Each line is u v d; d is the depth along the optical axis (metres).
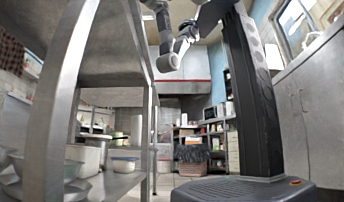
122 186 0.458
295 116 0.901
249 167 0.590
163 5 0.743
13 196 0.190
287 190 0.354
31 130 0.163
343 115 0.526
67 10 0.228
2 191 0.200
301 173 0.786
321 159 0.642
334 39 0.553
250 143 0.610
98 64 0.910
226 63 3.226
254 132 0.599
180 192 0.490
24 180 0.143
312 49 0.715
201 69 3.473
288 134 0.965
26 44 0.596
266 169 0.513
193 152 2.419
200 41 3.575
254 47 0.687
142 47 0.773
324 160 0.619
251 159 0.589
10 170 0.391
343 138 0.514
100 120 3.967
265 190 0.401
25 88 2.257
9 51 0.545
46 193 0.142
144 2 0.704
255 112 0.608
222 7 0.799
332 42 0.569
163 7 0.743
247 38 0.689
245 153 0.626
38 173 0.146
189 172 2.440
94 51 0.786
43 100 0.176
